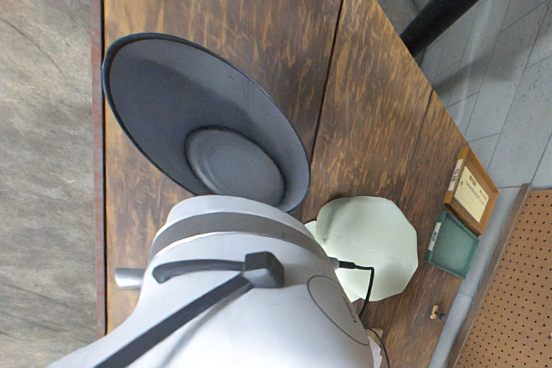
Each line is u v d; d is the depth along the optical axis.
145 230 0.234
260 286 0.063
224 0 0.212
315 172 0.320
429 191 0.480
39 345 0.645
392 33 0.317
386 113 0.355
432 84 0.983
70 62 0.521
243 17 0.223
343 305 0.090
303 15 0.251
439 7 0.576
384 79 0.334
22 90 0.497
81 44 0.521
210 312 0.055
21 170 0.531
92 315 0.690
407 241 0.401
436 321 0.714
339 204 0.305
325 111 0.300
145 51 0.115
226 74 0.140
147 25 0.191
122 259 0.231
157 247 0.075
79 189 0.592
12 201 0.538
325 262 0.109
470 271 0.708
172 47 0.118
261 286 0.063
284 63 0.256
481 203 0.609
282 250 0.085
